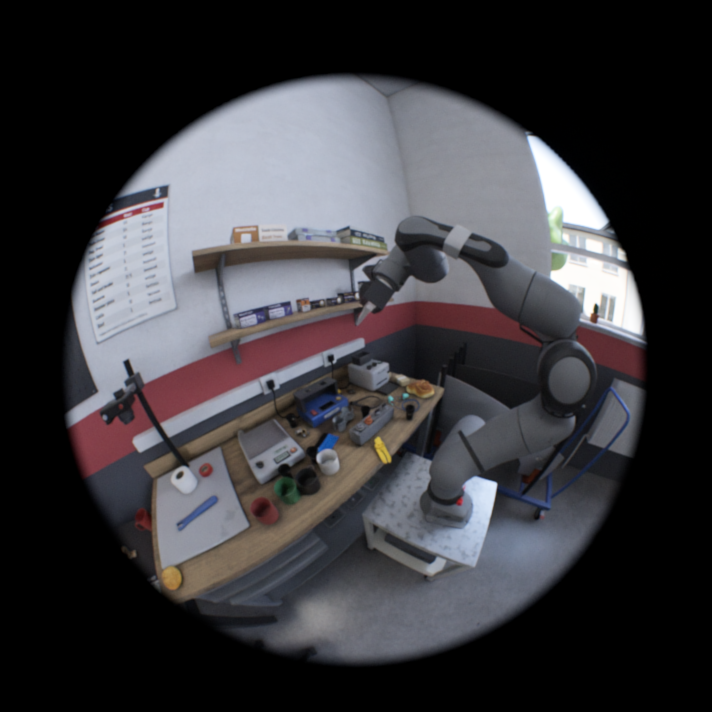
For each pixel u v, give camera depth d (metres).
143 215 0.229
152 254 0.328
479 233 1.014
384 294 0.426
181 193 0.303
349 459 0.617
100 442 0.244
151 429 0.440
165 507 0.329
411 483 0.665
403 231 0.314
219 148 0.290
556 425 0.190
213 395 0.660
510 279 0.219
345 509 1.029
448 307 1.490
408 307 1.627
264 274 0.701
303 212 0.716
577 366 0.131
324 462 0.607
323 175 0.692
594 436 0.609
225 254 0.424
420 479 0.675
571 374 0.138
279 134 0.413
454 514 0.451
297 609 0.466
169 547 0.210
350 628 0.369
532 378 1.106
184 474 0.431
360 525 0.914
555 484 0.814
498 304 0.269
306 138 0.509
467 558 0.332
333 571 0.728
